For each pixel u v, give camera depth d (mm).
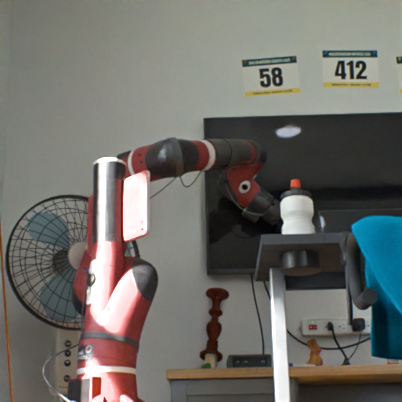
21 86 2954
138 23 3021
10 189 2831
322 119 2803
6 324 2163
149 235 2764
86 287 1966
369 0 3022
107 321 1863
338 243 1748
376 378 2405
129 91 2935
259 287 2696
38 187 2830
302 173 2744
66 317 2337
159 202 2800
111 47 2993
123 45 2994
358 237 1460
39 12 3048
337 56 2952
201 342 2645
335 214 2091
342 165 2748
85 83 2950
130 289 1906
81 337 1881
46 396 2606
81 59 2981
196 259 2733
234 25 3006
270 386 2311
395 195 2710
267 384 2313
